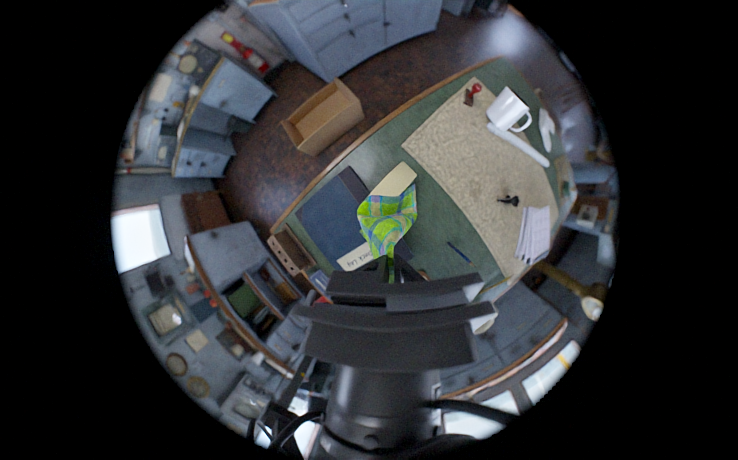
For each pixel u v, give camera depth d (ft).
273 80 3.706
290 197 4.334
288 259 1.090
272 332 2.765
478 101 0.808
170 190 2.298
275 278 4.670
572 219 1.479
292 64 3.460
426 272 1.152
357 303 0.230
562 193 0.698
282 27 1.210
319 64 2.449
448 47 2.514
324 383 2.130
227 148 4.079
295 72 3.543
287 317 3.454
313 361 2.817
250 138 4.265
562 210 0.739
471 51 2.332
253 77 2.389
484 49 2.117
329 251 1.175
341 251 1.157
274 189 4.395
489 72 0.693
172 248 1.872
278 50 2.627
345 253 1.154
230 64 1.425
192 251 1.953
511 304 2.789
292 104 3.799
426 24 1.929
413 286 0.199
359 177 1.110
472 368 1.979
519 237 0.925
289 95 3.751
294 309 0.194
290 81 3.640
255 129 4.169
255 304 3.162
